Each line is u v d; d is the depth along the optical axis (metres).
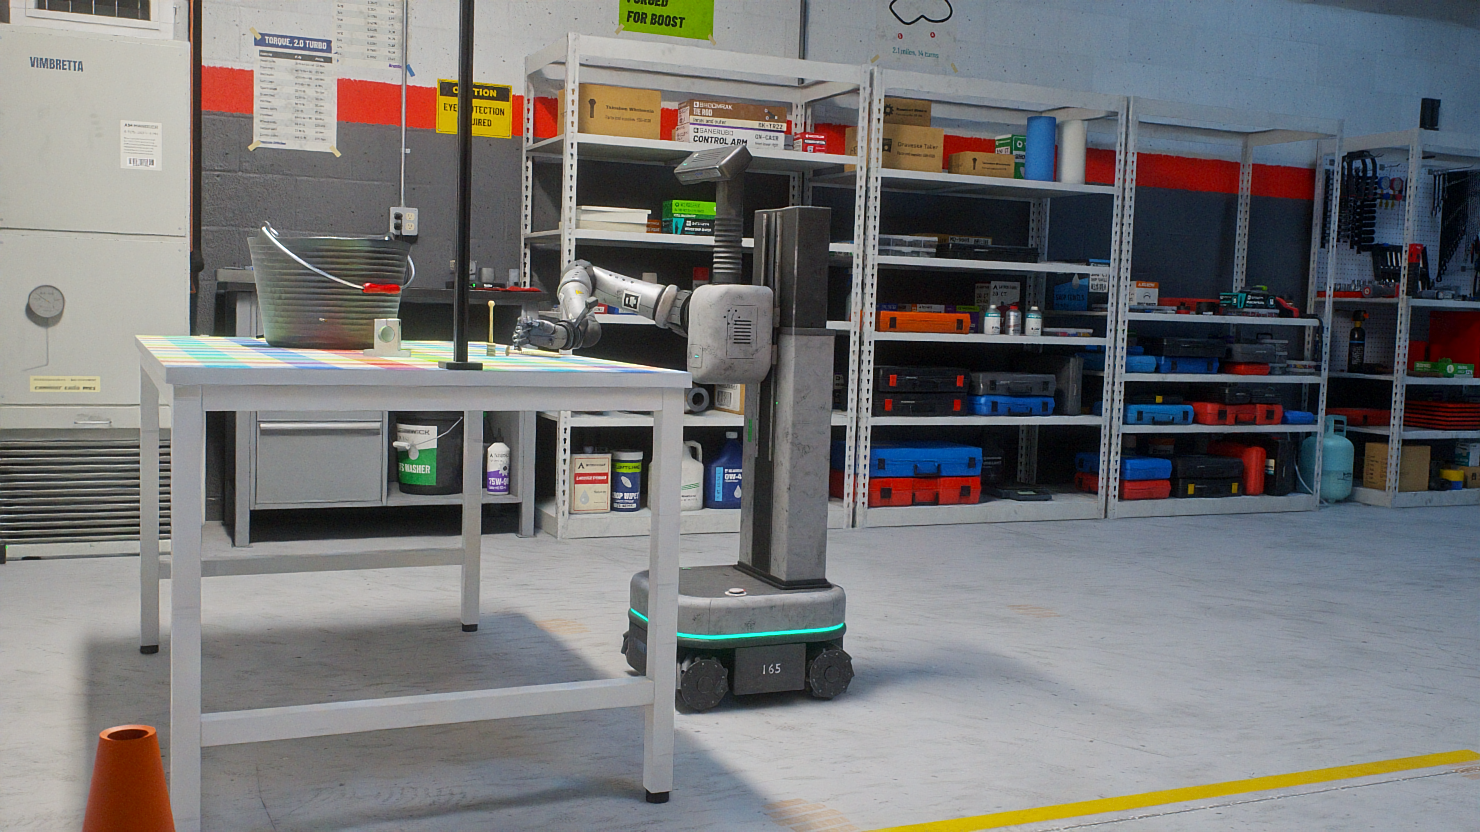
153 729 1.330
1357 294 7.095
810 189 6.129
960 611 4.157
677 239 5.259
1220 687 3.392
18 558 4.441
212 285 5.255
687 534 5.382
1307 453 7.014
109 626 3.628
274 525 5.272
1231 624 4.104
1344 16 7.358
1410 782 2.730
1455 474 7.071
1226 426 6.400
